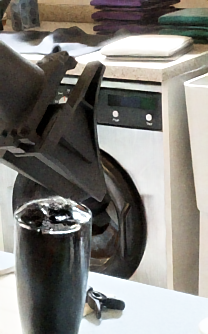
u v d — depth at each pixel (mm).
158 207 2425
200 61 2400
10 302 1035
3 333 964
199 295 2439
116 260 2499
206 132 2257
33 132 764
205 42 2554
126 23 2719
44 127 781
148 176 2416
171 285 2439
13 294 1058
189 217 2468
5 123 806
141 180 2433
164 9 2774
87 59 2406
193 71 2383
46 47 2535
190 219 2474
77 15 3106
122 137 2430
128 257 2442
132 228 2442
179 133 2360
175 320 976
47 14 3178
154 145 2379
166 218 2388
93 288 1066
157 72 2247
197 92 2234
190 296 1032
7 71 768
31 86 780
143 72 2270
